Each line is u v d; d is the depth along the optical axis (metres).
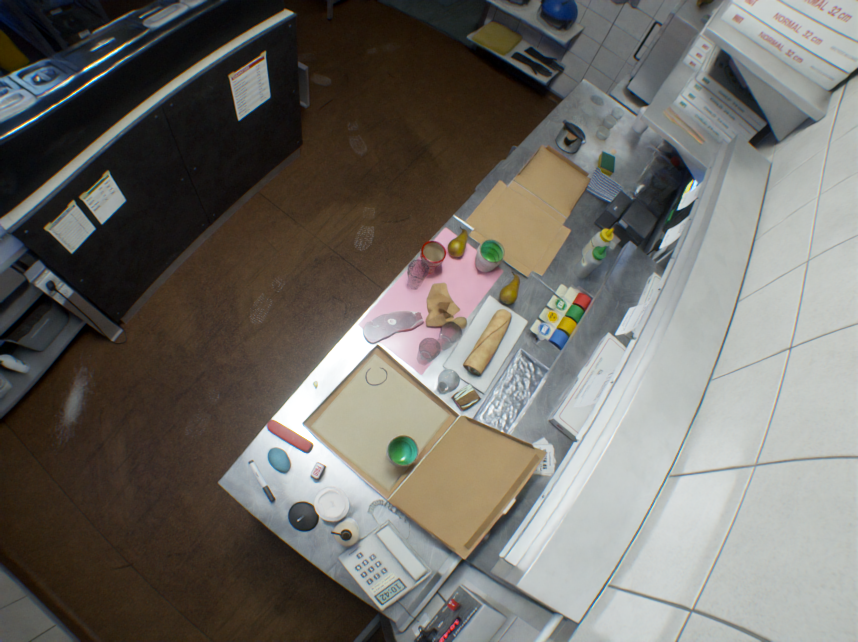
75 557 1.753
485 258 1.630
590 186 1.816
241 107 1.932
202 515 1.966
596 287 1.676
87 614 1.682
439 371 1.474
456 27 3.426
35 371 1.866
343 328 2.407
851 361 0.418
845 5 0.784
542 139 1.891
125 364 2.139
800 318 0.557
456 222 1.671
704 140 1.233
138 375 2.135
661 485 0.652
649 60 1.895
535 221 1.727
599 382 0.858
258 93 1.962
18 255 1.393
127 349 2.167
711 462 0.569
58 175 1.308
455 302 1.561
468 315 1.552
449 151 2.911
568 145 1.845
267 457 1.300
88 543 1.788
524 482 1.093
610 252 1.743
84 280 1.696
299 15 3.233
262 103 2.045
